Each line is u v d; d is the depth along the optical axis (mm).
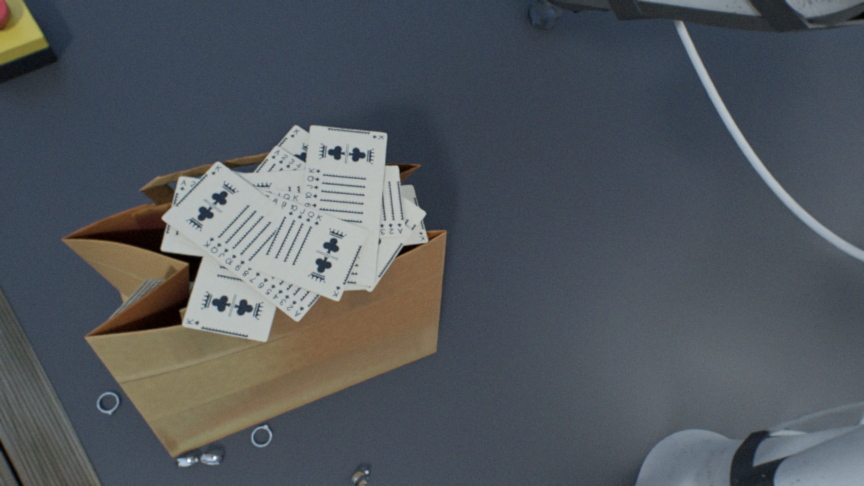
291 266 567
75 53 941
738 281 964
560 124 996
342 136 606
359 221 586
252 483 828
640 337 928
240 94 952
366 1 1012
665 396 911
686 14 510
